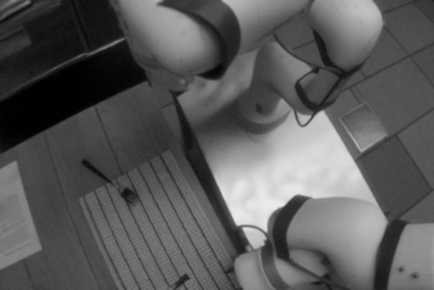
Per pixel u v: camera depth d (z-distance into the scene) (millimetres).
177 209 603
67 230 587
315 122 776
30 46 696
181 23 188
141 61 276
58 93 757
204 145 752
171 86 323
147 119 678
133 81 894
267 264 388
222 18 185
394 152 1553
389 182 1492
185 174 632
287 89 512
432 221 1410
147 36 204
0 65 677
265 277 385
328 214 304
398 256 245
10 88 651
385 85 1711
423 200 1453
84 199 609
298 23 1876
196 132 765
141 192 616
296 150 748
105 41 888
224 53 203
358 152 1554
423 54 1813
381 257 255
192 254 572
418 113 1644
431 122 1623
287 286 380
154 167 635
